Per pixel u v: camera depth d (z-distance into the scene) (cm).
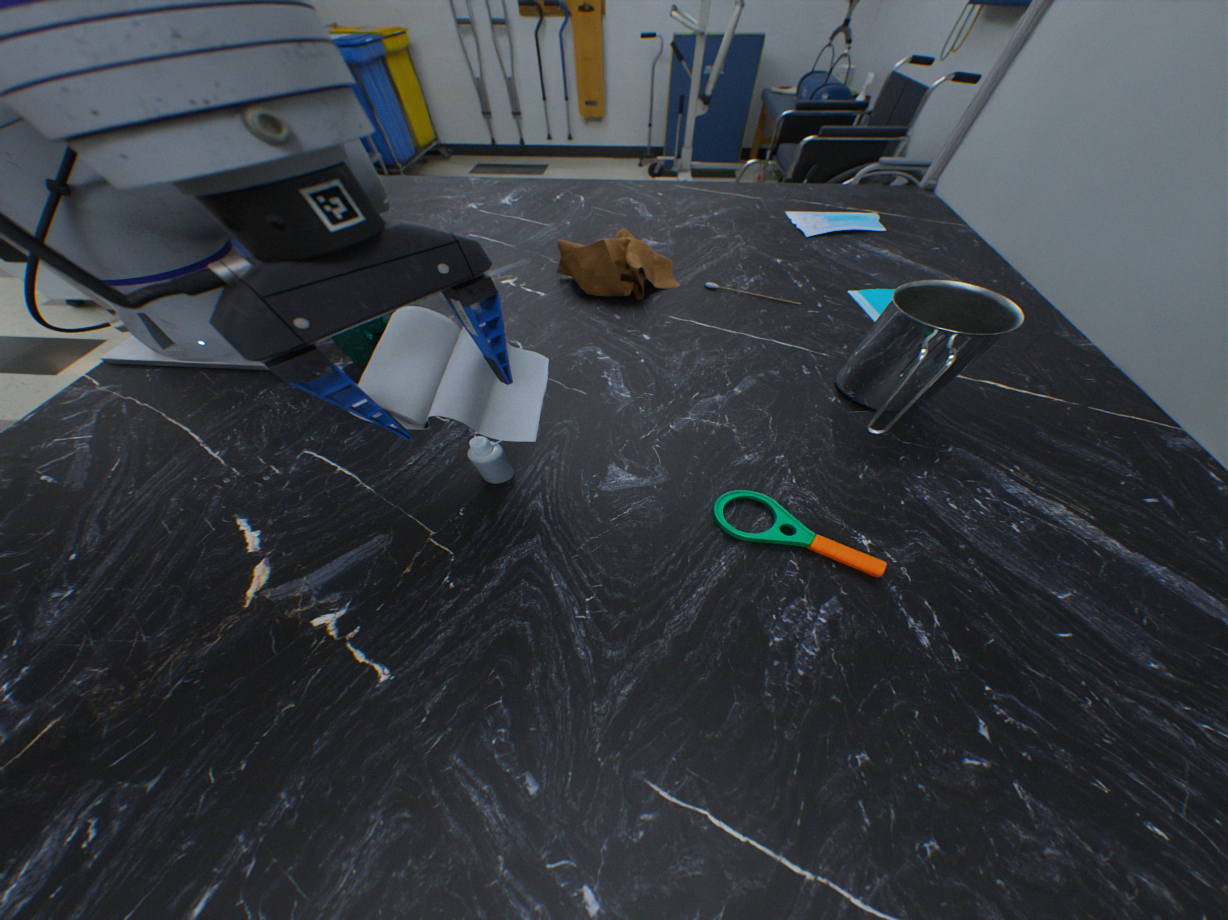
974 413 48.2
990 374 52.6
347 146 44.1
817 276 68.7
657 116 333.8
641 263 61.1
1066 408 48.6
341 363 54.6
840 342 57.1
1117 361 53.5
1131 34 55.2
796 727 28.7
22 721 29.1
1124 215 54.2
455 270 21.8
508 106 334.0
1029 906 23.3
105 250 42.2
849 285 66.8
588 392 50.8
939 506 40.1
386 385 27.1
